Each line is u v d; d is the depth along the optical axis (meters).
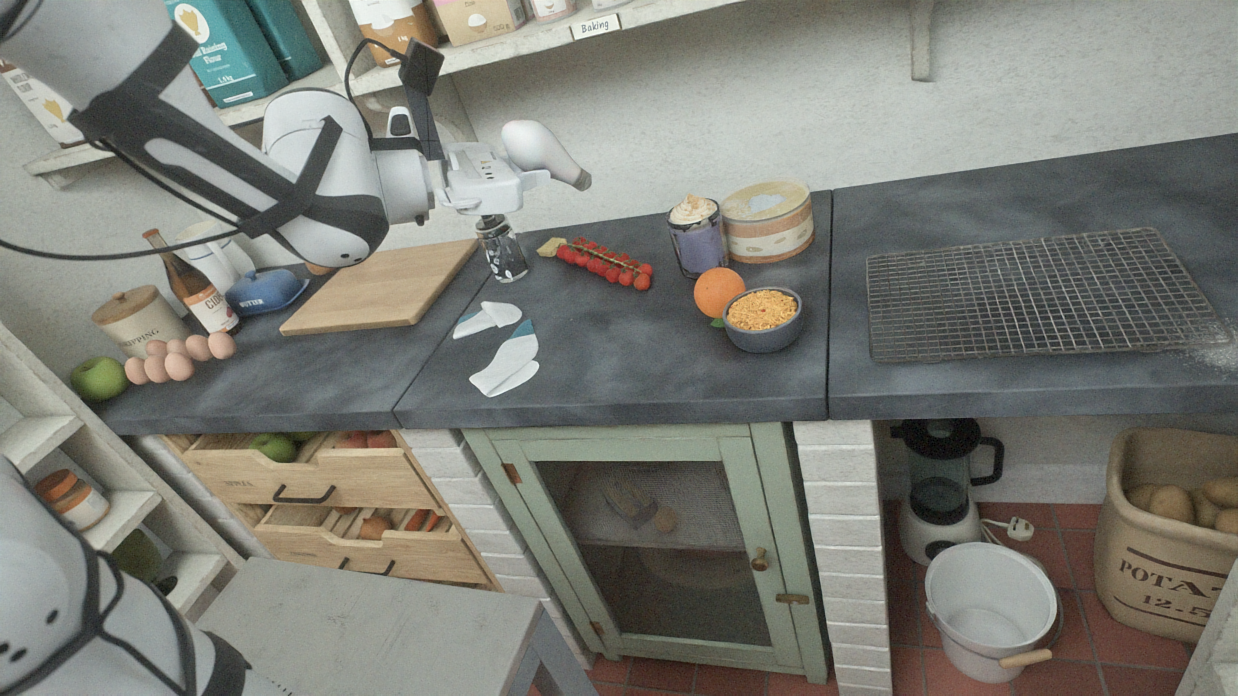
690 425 0.952
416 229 1.523
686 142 1.235
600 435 1.014
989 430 1.496
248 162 0.534
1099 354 0.741
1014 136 1.094
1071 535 1.497
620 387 0.926
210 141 0.505
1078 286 0.837
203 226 1.583
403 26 0.973
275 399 1.161
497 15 0.957
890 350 0.816
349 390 1.117
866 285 0.932
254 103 1.110
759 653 1.326
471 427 1.013
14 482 0.418
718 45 1.114
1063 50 1.001
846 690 1.319
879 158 1.169
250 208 0.566
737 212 1.090
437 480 1.188
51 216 1.358
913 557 1.527
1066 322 0.769
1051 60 1.013
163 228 1.572
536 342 1.074
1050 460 1.509
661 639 1.395
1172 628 1.246
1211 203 0.895
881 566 1.040
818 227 1.125
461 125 1.283
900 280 0.947
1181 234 0.862
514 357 1.055
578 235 1.359
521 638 0.626
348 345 1.248
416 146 0.752
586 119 1.253
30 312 1.315
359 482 1.265
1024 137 1.091
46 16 0.422
